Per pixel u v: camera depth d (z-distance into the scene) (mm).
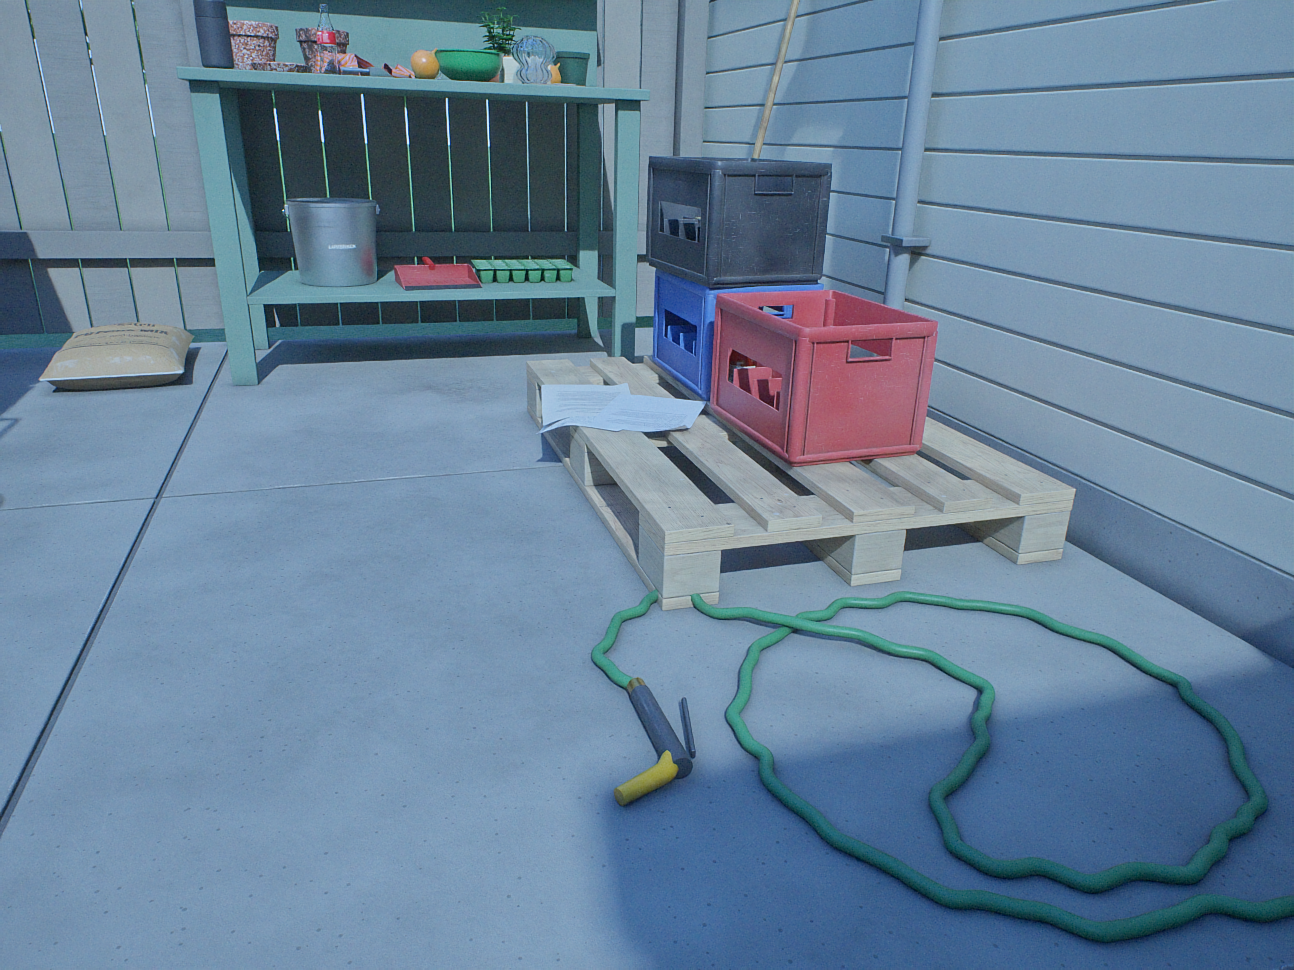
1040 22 1817
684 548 1477
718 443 1883
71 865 964
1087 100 1719
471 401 2648
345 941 881
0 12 2760
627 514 1831
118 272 3085
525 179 3375
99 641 1375
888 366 1748
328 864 972
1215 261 1495
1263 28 1391
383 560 1656
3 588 1522
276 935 886
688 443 1877
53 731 1172
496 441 2311
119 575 1588
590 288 2987
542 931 898
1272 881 990
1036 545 1708
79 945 872
